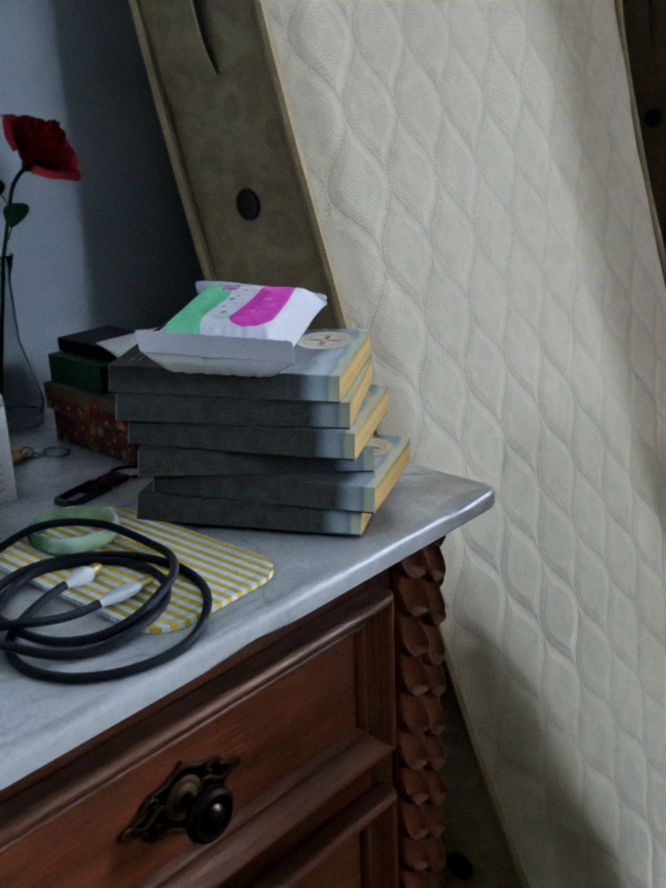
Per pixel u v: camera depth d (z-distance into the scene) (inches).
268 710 30.02
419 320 39.71
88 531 31.22
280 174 37.19
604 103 52.33
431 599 34.77
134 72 45.85
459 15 43.18
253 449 30.24
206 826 26.99
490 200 44.11
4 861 23.92
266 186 37.79
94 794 25.23
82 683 23.69
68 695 23.26
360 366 31.84
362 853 35.18
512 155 45.88
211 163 39.09
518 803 40.30
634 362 52.54
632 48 68.03
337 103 37.35
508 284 44.68
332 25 37.31
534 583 43.01
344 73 37.76
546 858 40.69
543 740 41.72
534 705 41.59
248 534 31.00
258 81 36.44
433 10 41.88
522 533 43.07
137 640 25.41
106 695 23.23
